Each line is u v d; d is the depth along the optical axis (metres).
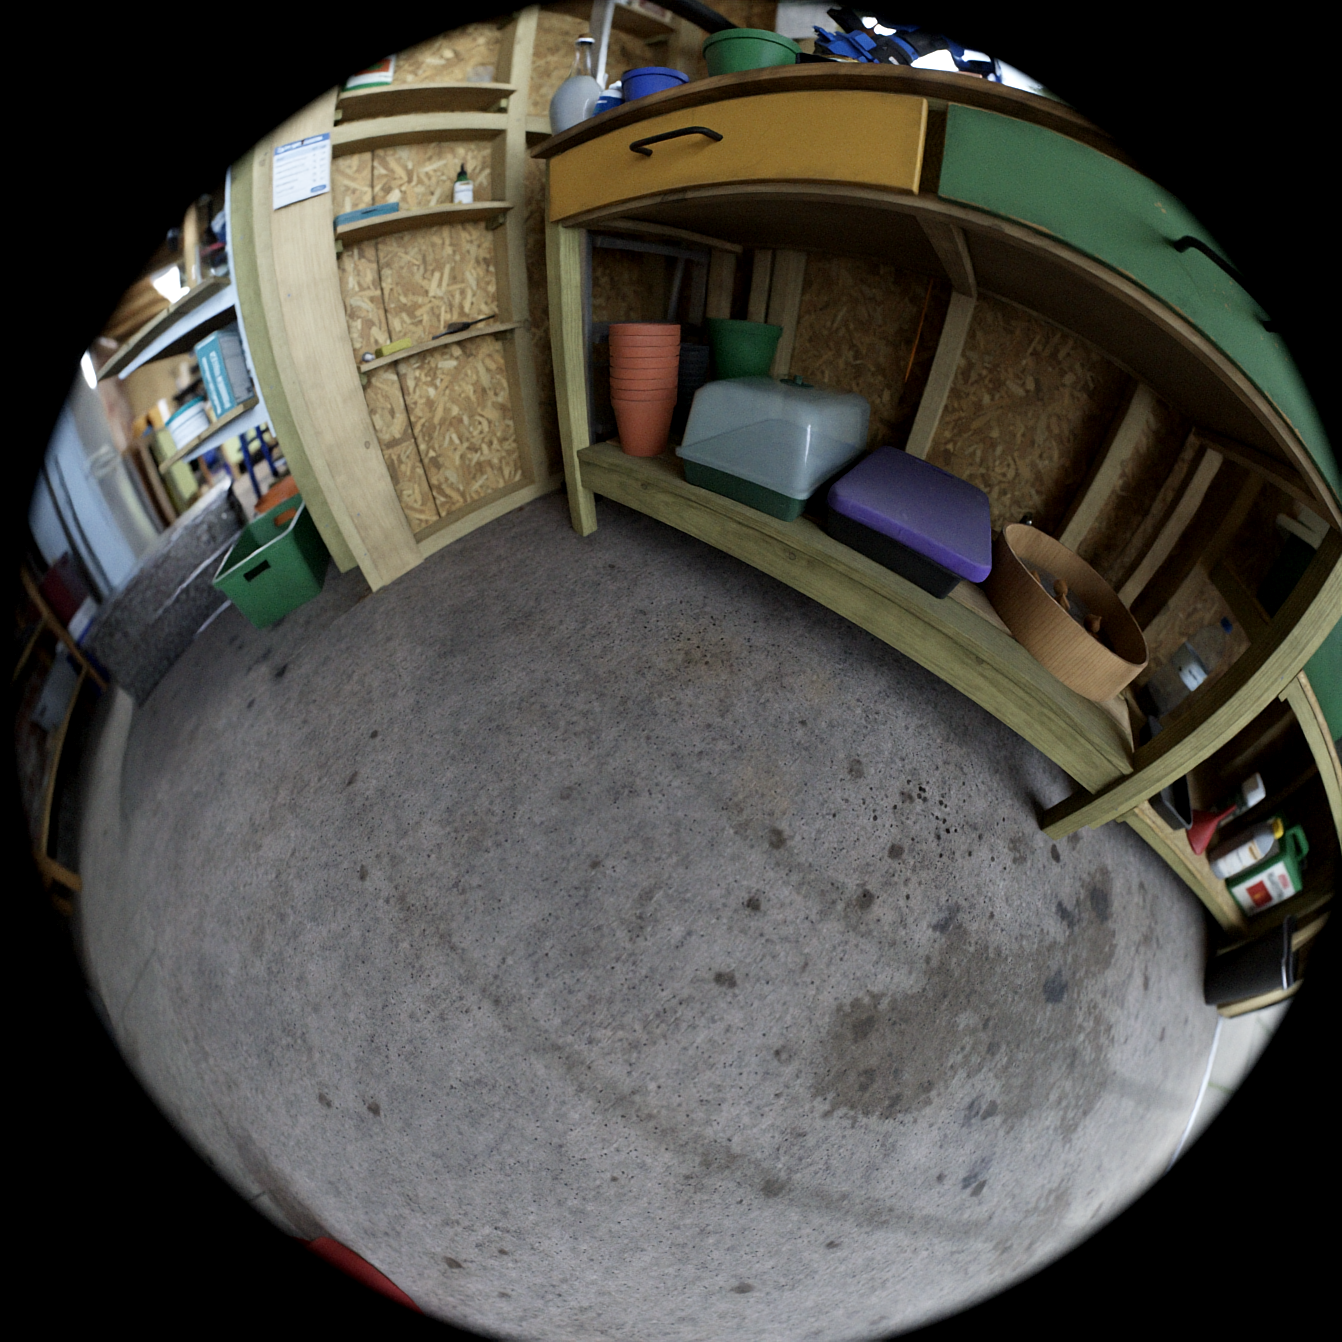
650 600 0.741
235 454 1.706
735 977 0.369
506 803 0.481
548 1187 0.171
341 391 0.416
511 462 0.926
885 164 0.116
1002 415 0.561
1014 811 0.497
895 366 0.653
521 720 0.563
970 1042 0.284
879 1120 0.236
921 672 0.673
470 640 0.656
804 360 0.780
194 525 0.483
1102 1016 0.238
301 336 0.278
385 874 0.392
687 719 0.584
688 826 0.484
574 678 0.618
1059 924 0.366
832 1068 0.292
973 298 0.379
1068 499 0.555
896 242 0.302
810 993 0.355
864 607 0.520
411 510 0.767
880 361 0.667
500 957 0.358
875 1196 0.154
